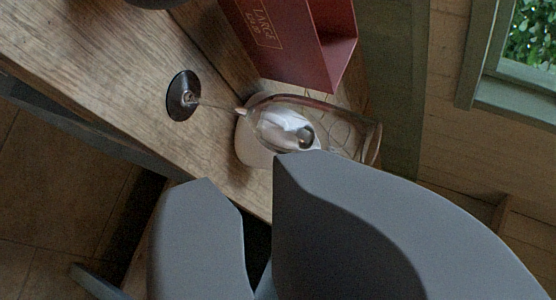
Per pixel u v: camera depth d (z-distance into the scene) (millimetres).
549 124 836
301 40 424
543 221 1472
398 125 1295
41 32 257
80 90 307
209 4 411
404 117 1219
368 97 1199
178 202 97
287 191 110
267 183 700
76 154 1310
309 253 105
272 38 445
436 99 1022
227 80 491
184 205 96
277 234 132
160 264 76
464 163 1335
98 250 1550
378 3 764
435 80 939
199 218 90
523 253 1481
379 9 781
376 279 84
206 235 83
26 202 1180
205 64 441
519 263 68
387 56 939
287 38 432
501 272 67
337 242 93
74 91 302
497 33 762
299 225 104
